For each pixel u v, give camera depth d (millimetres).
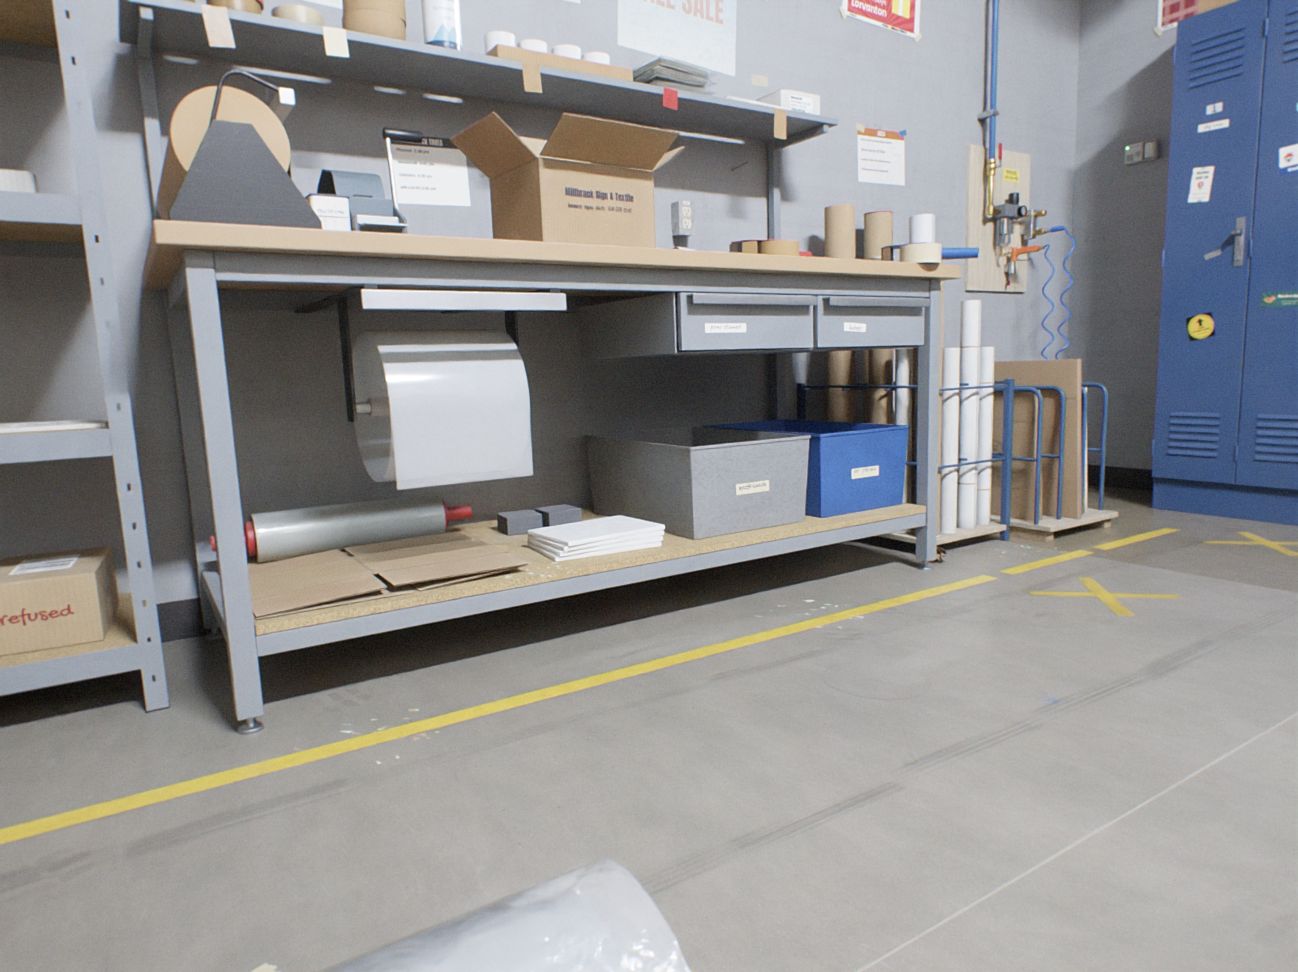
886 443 2445
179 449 2052
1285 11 2811
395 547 2029
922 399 2455
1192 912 954
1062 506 2958
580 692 1664
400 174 2266
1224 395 3093
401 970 466
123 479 1573
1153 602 2127
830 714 1521
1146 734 1399
